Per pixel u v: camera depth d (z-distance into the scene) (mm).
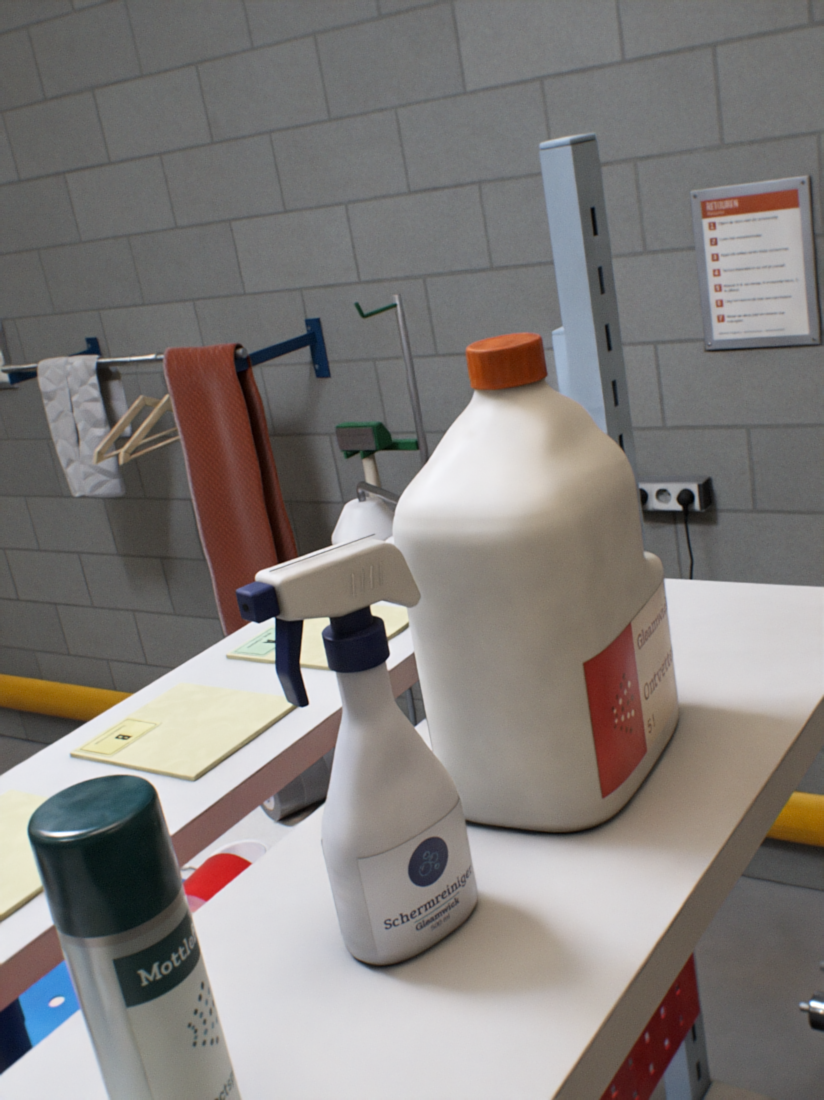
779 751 809
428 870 663
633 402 2933
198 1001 525
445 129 2944
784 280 2629
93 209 3655
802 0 2428
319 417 3472
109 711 1370
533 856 743
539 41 2743
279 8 3071
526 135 2839
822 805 2985
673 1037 1264
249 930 721
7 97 3681
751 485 2847
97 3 3373
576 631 717
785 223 2586
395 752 647
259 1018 645
